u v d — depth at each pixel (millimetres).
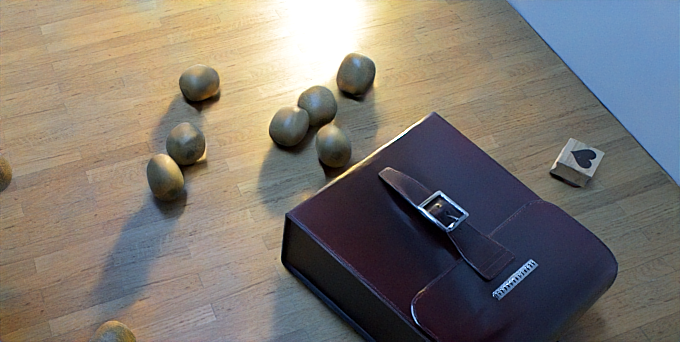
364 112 703
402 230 504
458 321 459
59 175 652
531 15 774
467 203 520
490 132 688
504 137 685
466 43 764
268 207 633
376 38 767
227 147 674
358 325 552
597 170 661
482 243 492
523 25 782
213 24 779
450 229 488
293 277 591
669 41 608
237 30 773
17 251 603
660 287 588
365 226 505
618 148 678
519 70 740
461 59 749
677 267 600
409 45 761
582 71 725
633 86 665
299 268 577
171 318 567
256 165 661
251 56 749
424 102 711
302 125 647
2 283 585
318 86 667
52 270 593
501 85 727
